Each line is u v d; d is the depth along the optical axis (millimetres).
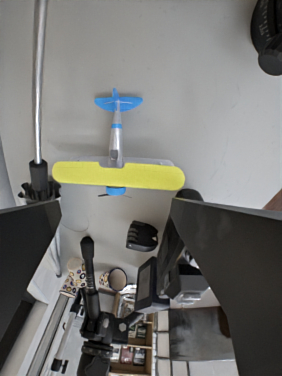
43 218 51
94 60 91
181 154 136
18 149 144
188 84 98
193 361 825
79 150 142
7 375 349
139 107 113
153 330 2227
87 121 123
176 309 1189
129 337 2010
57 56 89
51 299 649
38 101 88
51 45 84
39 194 148
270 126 106
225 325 976
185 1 64
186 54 85
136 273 298
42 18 56
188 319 1089
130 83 102
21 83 101
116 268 278
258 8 56
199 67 89
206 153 132
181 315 1132
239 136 117
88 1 67
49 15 71
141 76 98
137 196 171
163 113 115
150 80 99
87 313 203
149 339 1962
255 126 109
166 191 163
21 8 67
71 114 119
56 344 1261
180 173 113
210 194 160
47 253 219
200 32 74
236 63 83
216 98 101
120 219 197
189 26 73
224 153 129
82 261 278
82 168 117
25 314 509
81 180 121
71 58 90
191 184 155
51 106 115
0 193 182
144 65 92
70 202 187
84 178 120
